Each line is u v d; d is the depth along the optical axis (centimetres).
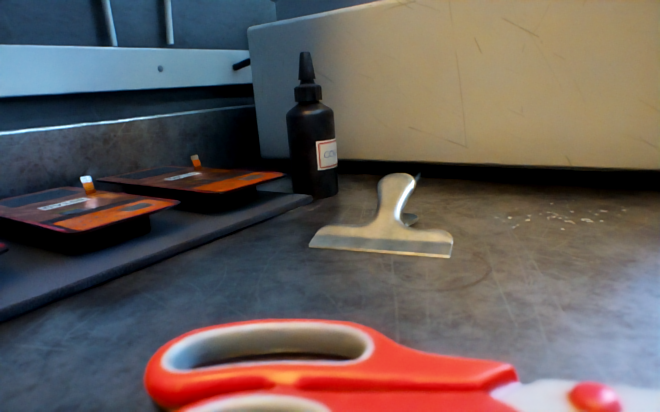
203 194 30.1
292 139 35.4
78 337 17.4
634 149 30.8
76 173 39.9
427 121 38.8
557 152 33.6
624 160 31.3
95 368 15.2
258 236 27.9
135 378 14.5
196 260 24.6
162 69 47.6
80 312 19.5
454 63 36.2
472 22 34.6
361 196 36.0
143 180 36.5
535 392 11.3
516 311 16.8
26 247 27.2
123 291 21.3
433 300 18.1
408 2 37.0
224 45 55.3
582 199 30.5
